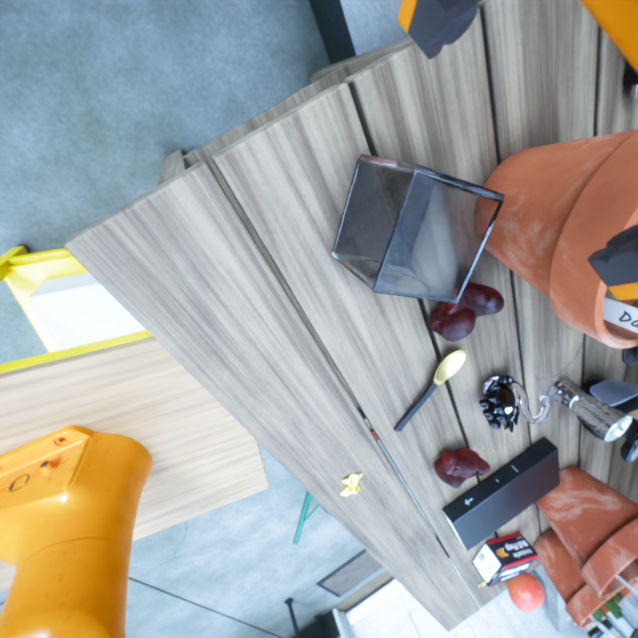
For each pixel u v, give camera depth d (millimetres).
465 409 470
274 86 944
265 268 274
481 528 614
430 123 268
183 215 235
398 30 666
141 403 488
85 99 819
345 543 2229
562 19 268
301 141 241
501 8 248
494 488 572
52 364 425
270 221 259
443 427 472
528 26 261
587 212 207
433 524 601
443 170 291
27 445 453
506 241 285
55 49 764
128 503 451
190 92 884
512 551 724
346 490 451
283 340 311
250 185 242
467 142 287
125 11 776
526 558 719
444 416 460
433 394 430
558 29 271
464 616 932
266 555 1967
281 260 276
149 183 942
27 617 317
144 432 512
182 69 857
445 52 248
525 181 266
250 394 326
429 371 406
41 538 379
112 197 927
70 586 341
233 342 294
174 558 1692
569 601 750
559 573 786
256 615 2241
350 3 750
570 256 218
